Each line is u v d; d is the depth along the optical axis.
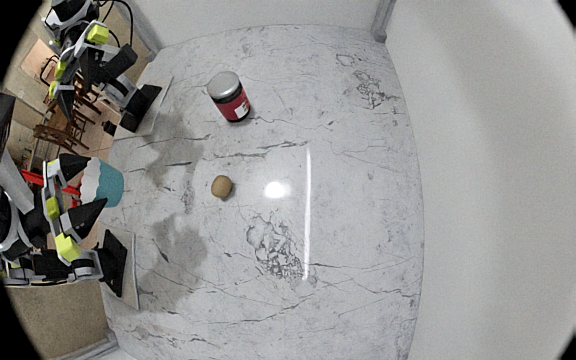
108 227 0.351
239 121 0.425
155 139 0.422
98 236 0.343
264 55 0.481
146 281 0.331
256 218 0.372
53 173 0.088
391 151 0.404
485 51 0.140
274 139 0.412
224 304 0.328
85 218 0.107
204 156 0.406
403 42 0.385
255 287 0.339
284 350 0.302
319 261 0.351
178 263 0.347
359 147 0.406
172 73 0.483
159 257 0.349
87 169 0.144
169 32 0.464
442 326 0.219
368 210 0.374
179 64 0.493
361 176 0.391
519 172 0.125
